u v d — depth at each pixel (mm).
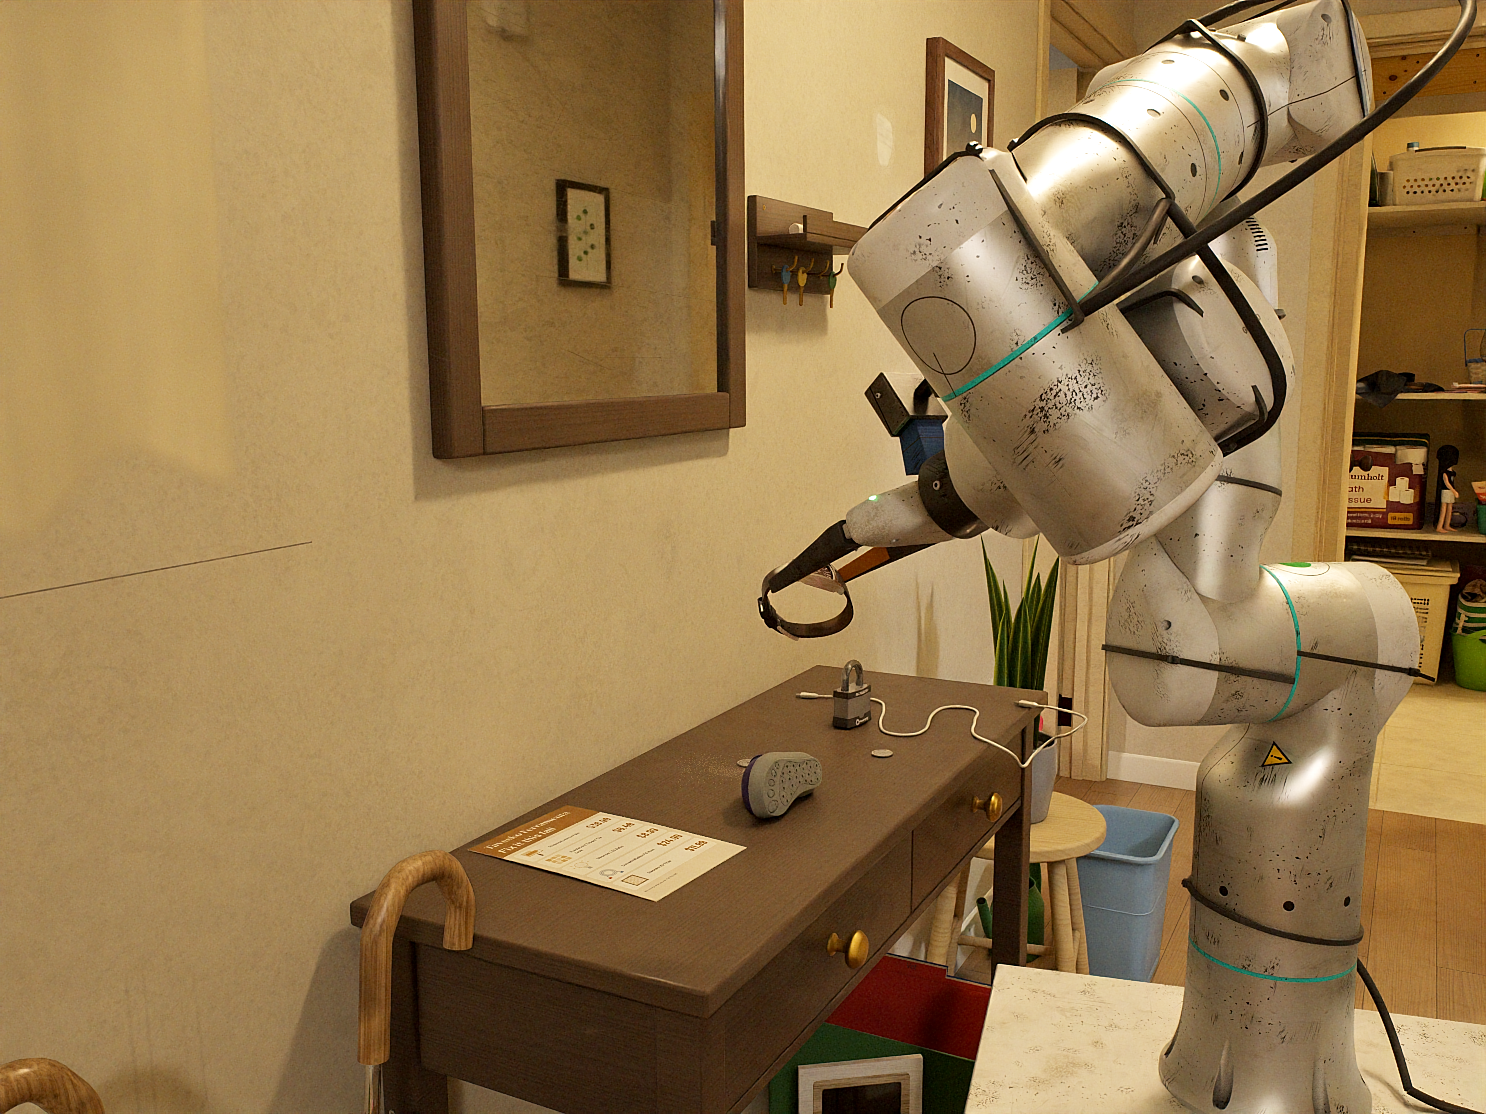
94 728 873
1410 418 5286
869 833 1226
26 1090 684
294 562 1018
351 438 1063
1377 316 5289
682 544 1553
